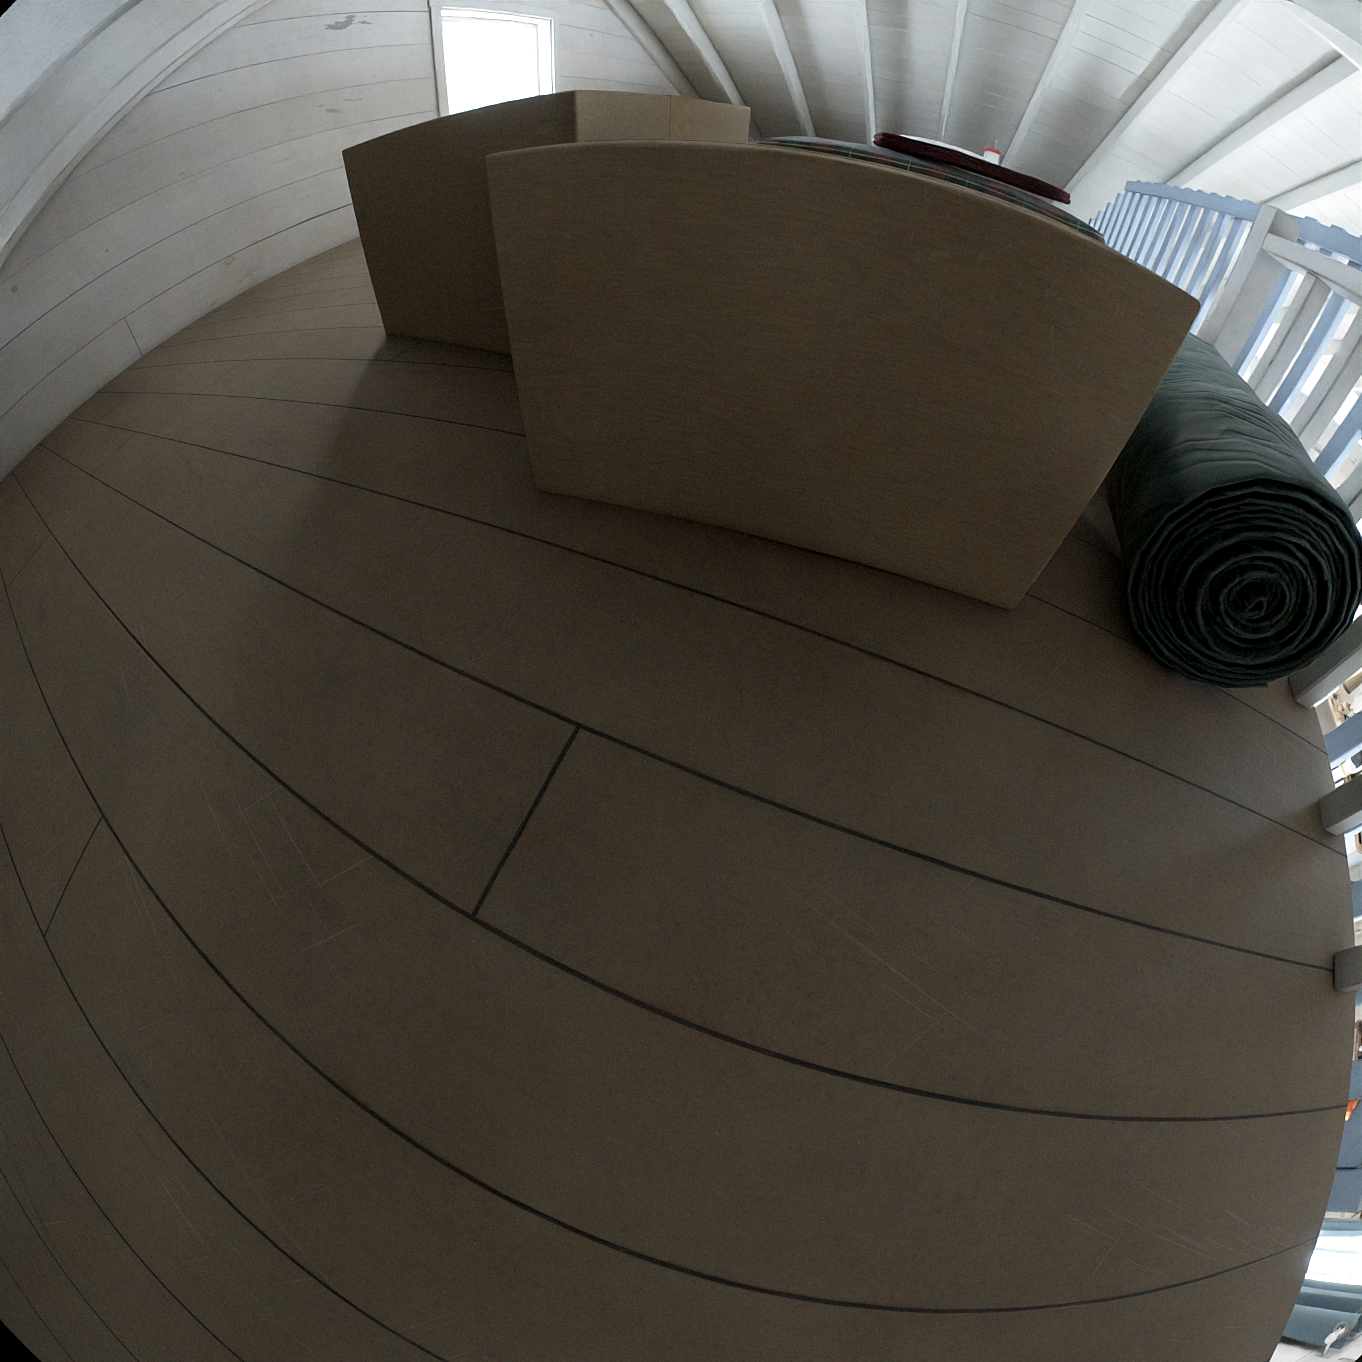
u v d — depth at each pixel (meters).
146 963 0.202
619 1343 0.125
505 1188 0.178
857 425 0.329
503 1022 0.232
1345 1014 0.177
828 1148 0.201
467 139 0.388
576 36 1.771
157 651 0.344
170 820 0.263
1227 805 0.312
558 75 1.906
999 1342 0.107
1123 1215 0.145
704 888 0.283
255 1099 0.176
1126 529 0.374
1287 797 0.314
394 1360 0.091
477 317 0.617
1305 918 0.243
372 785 0.301
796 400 0.327
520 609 0.387
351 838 0.280
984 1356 0.102
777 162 0.201
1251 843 0.290
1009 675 0.377
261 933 0.236
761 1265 0.160
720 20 1.957
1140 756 0.339
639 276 0.279
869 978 0.255
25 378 0.591
